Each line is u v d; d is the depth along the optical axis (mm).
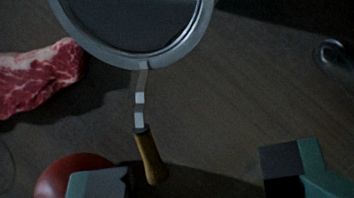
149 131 358
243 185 445
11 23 472
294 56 398
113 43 377
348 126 401
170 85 439
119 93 457
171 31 385
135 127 359
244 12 400
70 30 374
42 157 507
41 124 495
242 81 418
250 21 401
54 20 457
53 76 462
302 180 172
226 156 442
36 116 494
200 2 338
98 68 457
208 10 337
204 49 420
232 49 412
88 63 458
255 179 440
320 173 172
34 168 514
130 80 450
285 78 405
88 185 185
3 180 532
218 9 406
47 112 489
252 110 422
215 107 432
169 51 355
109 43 377
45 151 503
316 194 169
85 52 451
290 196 176
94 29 380
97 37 373
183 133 449
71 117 482
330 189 166
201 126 441
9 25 473
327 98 400
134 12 401
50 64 459
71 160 454
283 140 421
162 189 473
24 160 515
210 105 433
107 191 182
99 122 473
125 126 466
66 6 371
